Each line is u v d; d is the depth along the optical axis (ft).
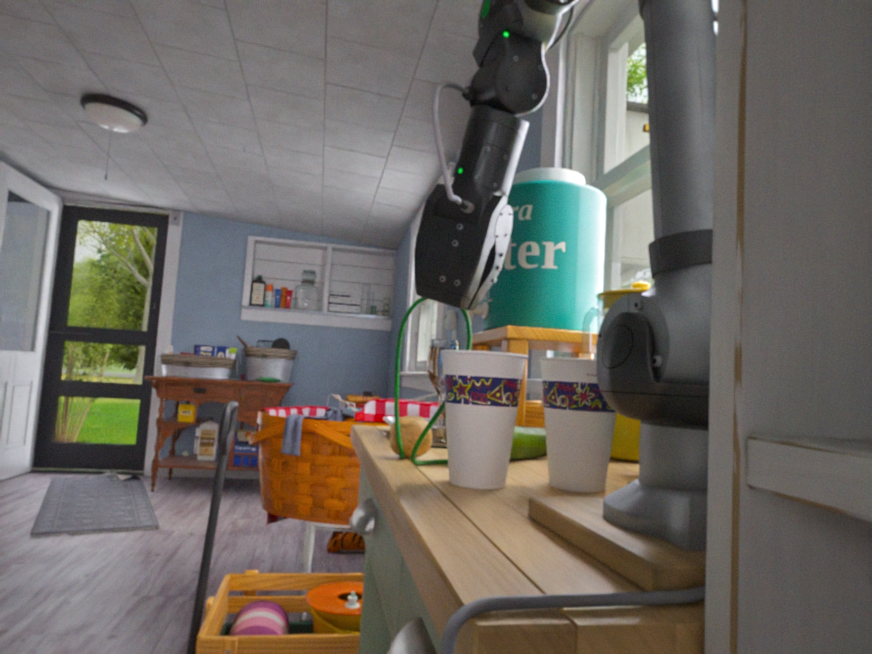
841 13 0.809
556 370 1.778
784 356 0.754
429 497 1.537
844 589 0.745
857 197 0.792
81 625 6.237
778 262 0.762
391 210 12.530
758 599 0.722
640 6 1.370
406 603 1.614
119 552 8.659
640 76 58.934
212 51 6.994
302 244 15.644
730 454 0.741
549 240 3.024
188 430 14.808
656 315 1.095
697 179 1.208
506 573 0.965
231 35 6.592
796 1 0.797
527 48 2.028
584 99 4.846
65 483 13.035
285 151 9.927
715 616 0.746
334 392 15.540
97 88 8.449
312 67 7.050
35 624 6.196
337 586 4.355
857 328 0.777
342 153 9.668
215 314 15.129
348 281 16.198
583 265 3.053
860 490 0.573
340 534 9.626
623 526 1.122
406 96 7.465
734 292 0.756
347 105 7.916
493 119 2.054
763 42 0.783
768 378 0.747
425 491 1.615
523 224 3.074
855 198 0.792
